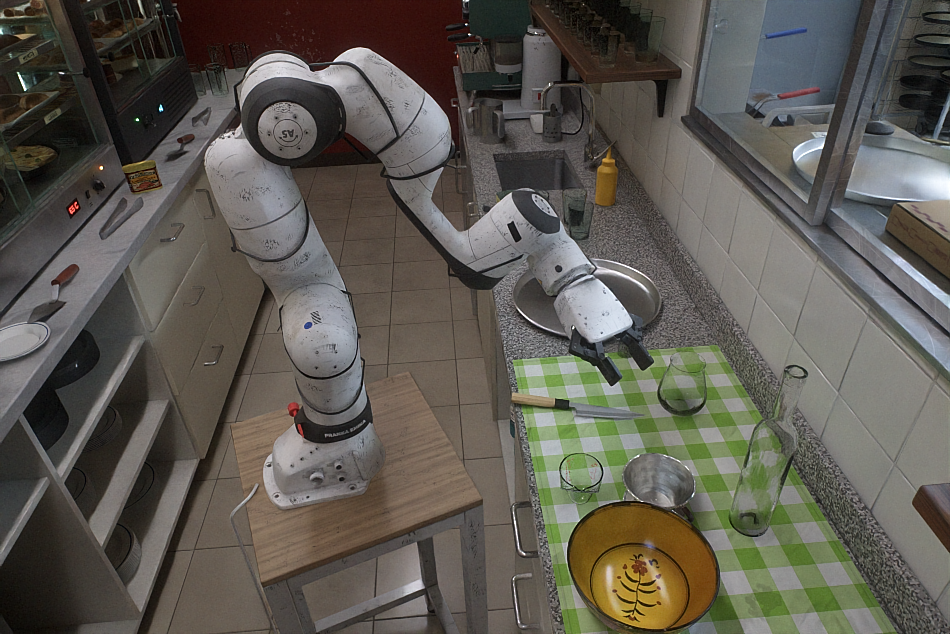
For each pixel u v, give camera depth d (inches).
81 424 65.79
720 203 57.13
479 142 100.47
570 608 37.60
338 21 168.05
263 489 46.53
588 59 67.58
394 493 45.79
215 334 98.97
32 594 67.54
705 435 48.33
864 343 38.65
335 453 44.56
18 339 58.08
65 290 65.07
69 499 60.30
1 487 57.24
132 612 70.53
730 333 54.96
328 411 42.91
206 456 97.34
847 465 41.20
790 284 46.49
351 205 167.52
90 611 69.90
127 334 78.02
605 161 77.88
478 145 99.43
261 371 113.36
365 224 158.35
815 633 35.86
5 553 52.04
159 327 79.96
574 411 50.95
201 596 78.49
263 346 119.29
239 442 50.45
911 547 35.82
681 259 65.08
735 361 54.37
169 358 82.18
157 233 81.27
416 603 76.72
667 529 38.35
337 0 165.25
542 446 48.04
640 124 77.76
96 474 73.98
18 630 70.79
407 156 34.81
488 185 87.05
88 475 70.41
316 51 171.82
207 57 170.80
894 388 36.29
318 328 36.63
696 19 59.43
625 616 36.36
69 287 65.52
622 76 63.48
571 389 53.06
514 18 110.07
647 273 67.32
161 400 84.00
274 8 165.29
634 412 50.48
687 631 36.23
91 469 74.64
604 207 80.31
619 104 85.91
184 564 82.23
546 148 97.34
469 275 40.90
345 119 32.15
